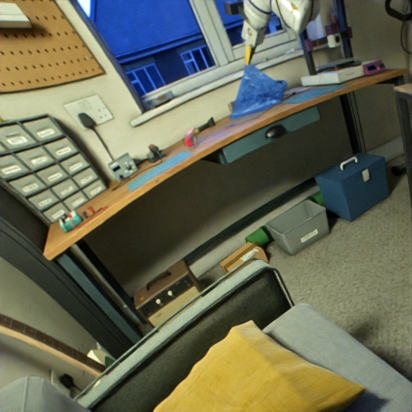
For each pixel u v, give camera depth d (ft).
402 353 4.200
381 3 5.370
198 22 4.457
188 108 4.534
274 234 5.981
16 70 3.341
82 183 3.781
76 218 3.181
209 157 4.144
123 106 3.974
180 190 5.296
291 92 4.970
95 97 3.742
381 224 6.057
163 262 5.834
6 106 3.438
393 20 5.686
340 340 2.643
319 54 5.261
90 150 4.003
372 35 5.614
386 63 6.181
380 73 4.556
